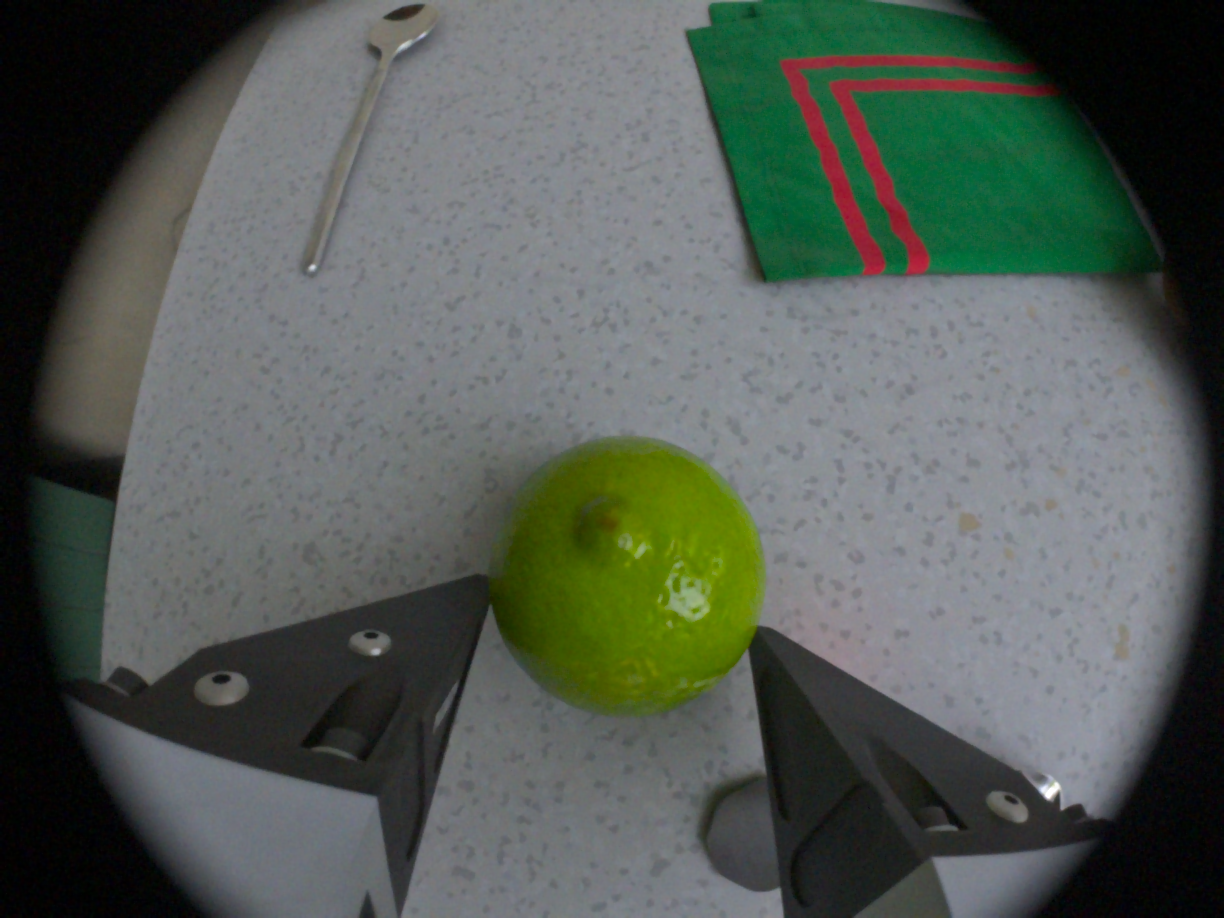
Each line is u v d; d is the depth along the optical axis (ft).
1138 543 0.409
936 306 0.479
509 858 0.391
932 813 0.195
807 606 0.422
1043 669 0.393
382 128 0.593
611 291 0.507
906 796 0.223
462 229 0.541
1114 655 0.389
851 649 0.411
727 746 0.401
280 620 0.452
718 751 0.401
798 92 0.538
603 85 0.580
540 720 0.416
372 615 0.269
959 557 0.422
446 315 0.515
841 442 0.453
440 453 0.479
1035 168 0.495
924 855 0.172
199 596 0.464
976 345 0.466
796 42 0.562
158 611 0.463
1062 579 0.409
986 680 0.396
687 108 0.561
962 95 0.528
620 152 0.551
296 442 0.494
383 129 0.592
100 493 3.620
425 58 0.622
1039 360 0.458
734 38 0.577
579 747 0.409
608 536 0.239
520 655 0.283
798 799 0.264
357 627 0.253
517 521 0.280
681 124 0.556
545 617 0.256
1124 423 0.437
